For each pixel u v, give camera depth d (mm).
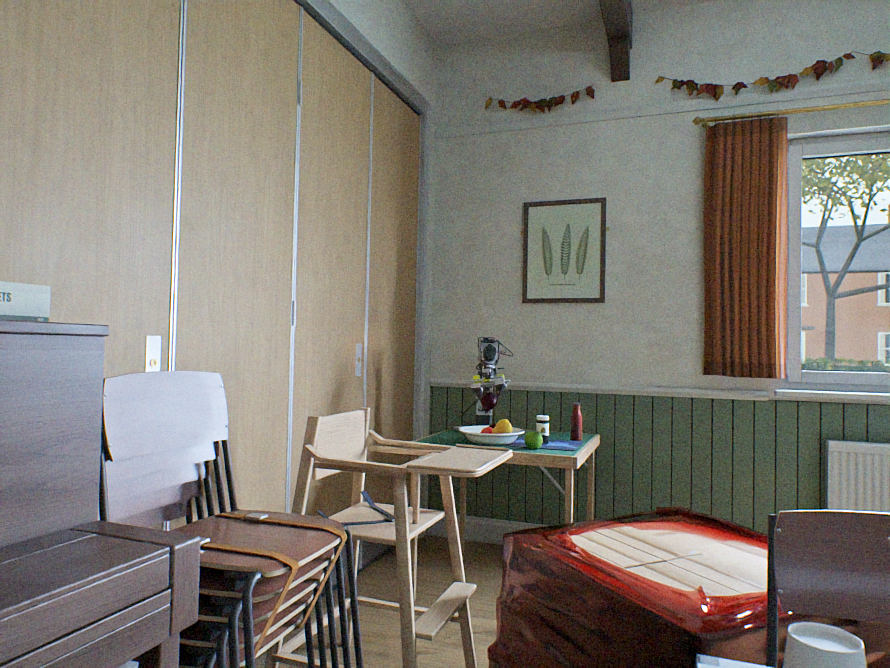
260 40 2296
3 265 1429
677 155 3334
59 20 1552
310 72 2609
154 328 1844
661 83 3375
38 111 1504
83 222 1620
